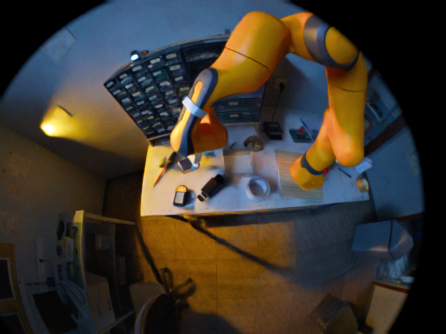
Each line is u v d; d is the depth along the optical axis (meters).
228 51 0.111
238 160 0.618
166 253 1.366
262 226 1.214
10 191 0.320
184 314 1.175
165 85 0.364
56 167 0.860
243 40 0.080
